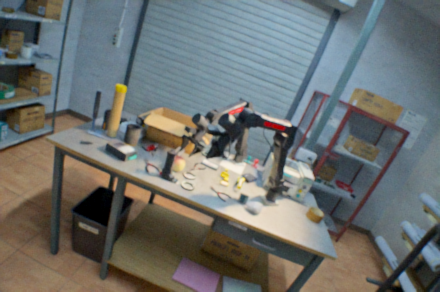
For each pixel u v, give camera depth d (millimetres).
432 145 2602
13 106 1978
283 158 1149
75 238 1467
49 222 1655
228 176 1363
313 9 2387
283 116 2823
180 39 2728
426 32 2266
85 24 2896
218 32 2637
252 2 2469
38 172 2074
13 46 1942
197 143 1230
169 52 2806
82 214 1546
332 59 2565
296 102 2727
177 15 2642
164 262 1493
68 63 2991
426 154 2656
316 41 2490
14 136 2194
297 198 1425
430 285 1869
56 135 1151
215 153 1019
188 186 1163
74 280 1355
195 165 1372
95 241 1443
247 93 2804
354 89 2566
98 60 3030
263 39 2579
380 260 2718
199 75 2830
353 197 2639
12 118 2220
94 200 1663
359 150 2510
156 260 1486
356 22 2391
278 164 1160
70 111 3347
